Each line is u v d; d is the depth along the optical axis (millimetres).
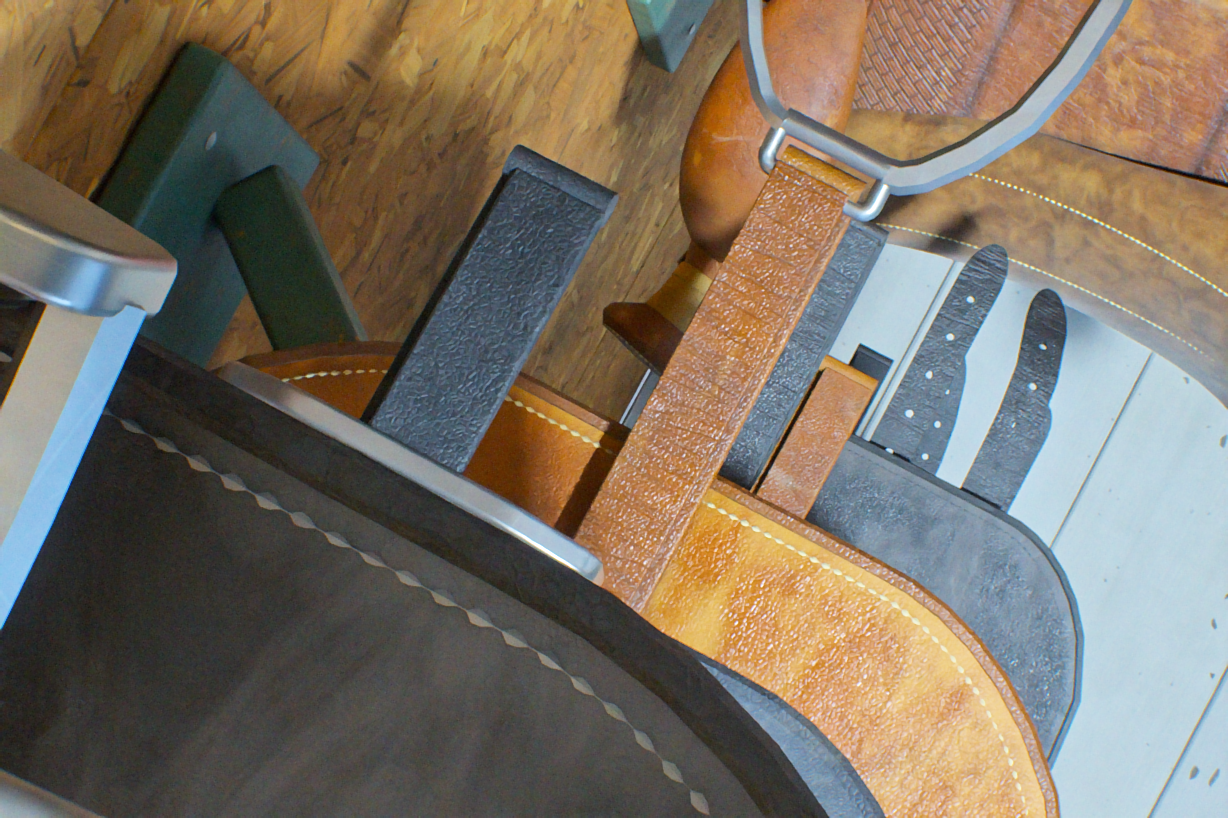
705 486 837
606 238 1960
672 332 1650
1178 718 2333
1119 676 2344
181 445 273
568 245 642
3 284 255
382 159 1339
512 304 640
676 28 1715
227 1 1037
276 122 1092
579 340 2057
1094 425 2378
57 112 938
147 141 1006
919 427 1433
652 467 834
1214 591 2345
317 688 269
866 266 1428
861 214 832
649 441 835
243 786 270
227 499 271
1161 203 1534
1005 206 1594
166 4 981
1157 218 1535
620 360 2267
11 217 242
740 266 835
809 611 831
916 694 826
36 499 256
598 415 852
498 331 639
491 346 638
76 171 981
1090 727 2341
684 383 835
